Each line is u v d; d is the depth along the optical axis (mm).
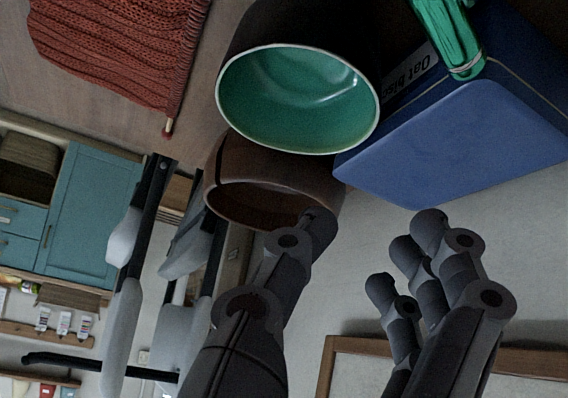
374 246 473
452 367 97
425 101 226
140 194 653
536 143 228
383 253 454
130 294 608
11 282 1905
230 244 977
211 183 367
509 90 193
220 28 274
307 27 196
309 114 307
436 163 279
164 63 311
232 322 105
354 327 474
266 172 334
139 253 625
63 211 1943
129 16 259
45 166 1971
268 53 263
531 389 248
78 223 1975
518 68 201
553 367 233
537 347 267
